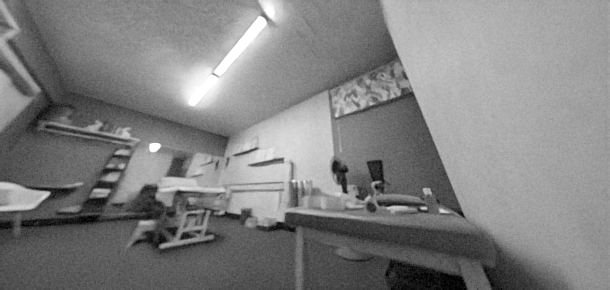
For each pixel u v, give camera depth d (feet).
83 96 11.739
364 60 8.424
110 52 8.183
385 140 7.096
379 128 7.468
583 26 0.408
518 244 1.218
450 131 2.090
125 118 13.187
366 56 8.175
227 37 7.295
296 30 6.934
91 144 11.433
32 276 3.828
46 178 9.725
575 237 0.661
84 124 11.427
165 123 15.280
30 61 7.376
